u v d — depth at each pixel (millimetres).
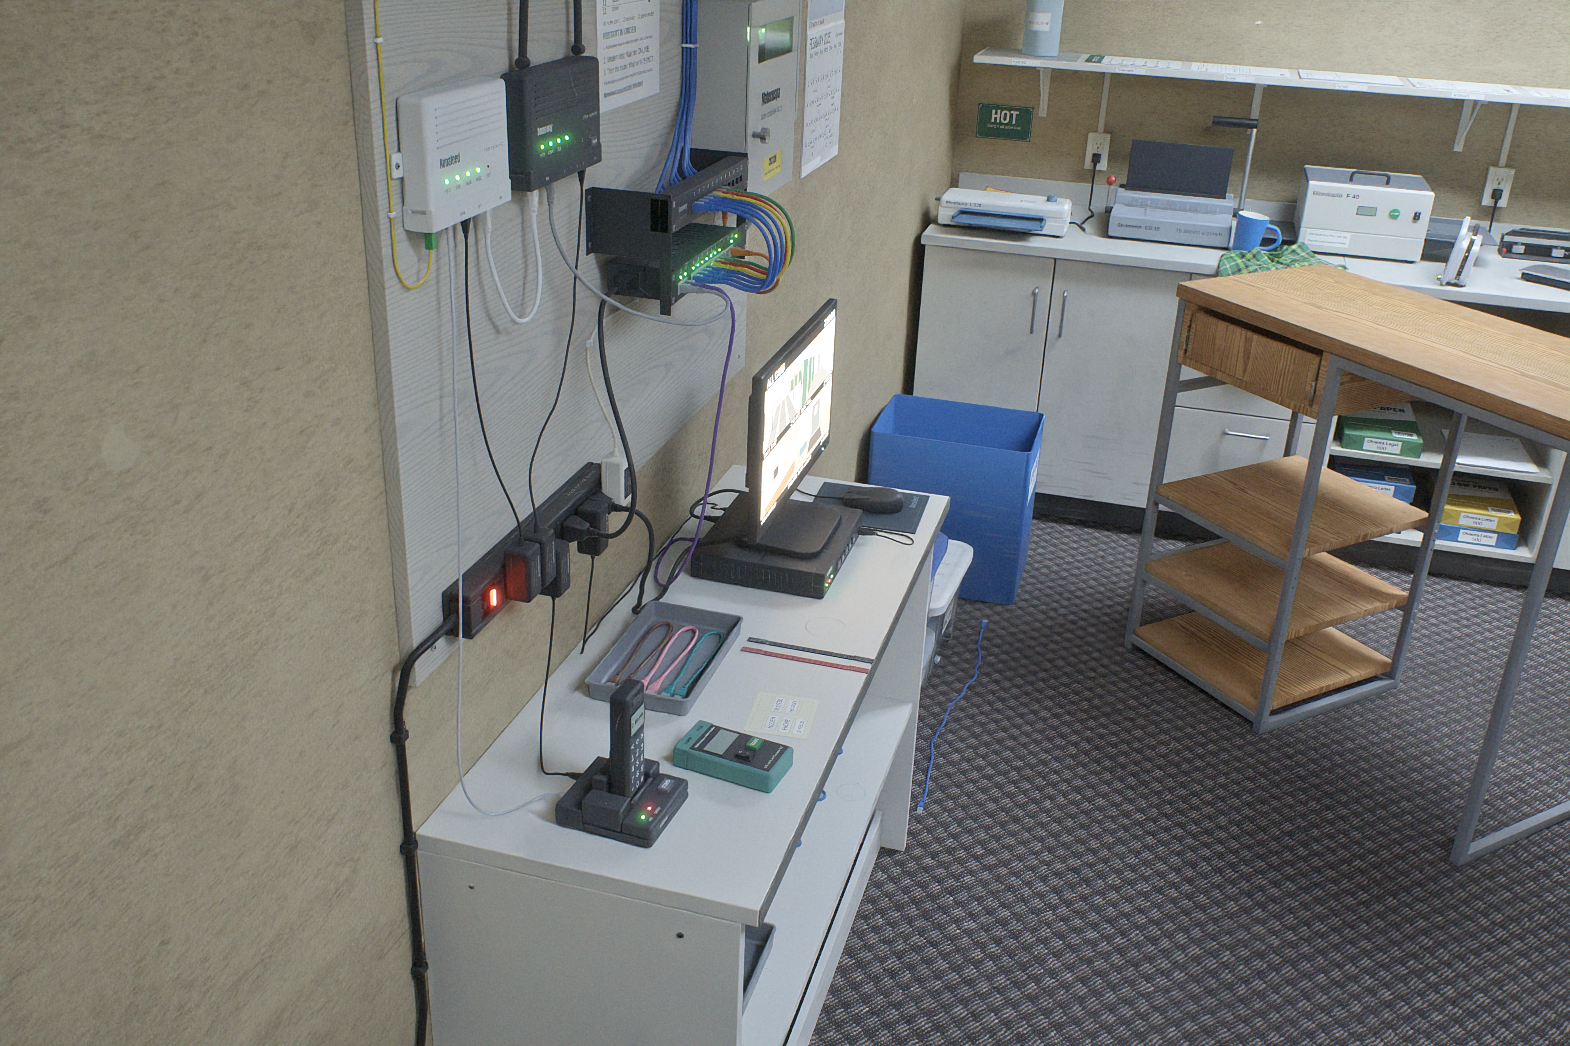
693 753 1763
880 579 2281
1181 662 3576
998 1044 2446
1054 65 4229
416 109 1329
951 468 3811
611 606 2161
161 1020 1230
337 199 1300
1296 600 3469
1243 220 4028
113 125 1016
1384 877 2907
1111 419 4245
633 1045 1680
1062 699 3489
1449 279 3834
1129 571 4156
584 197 1792
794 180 2821
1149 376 4162
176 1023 1252
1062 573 4126
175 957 1236
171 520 1143
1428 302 3281
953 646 3707
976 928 2714
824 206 3093
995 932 2706
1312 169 4238
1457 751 3349
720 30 2067
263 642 1293
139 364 1079
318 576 1365
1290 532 3303
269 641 1302
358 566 1433
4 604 985
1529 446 4224
